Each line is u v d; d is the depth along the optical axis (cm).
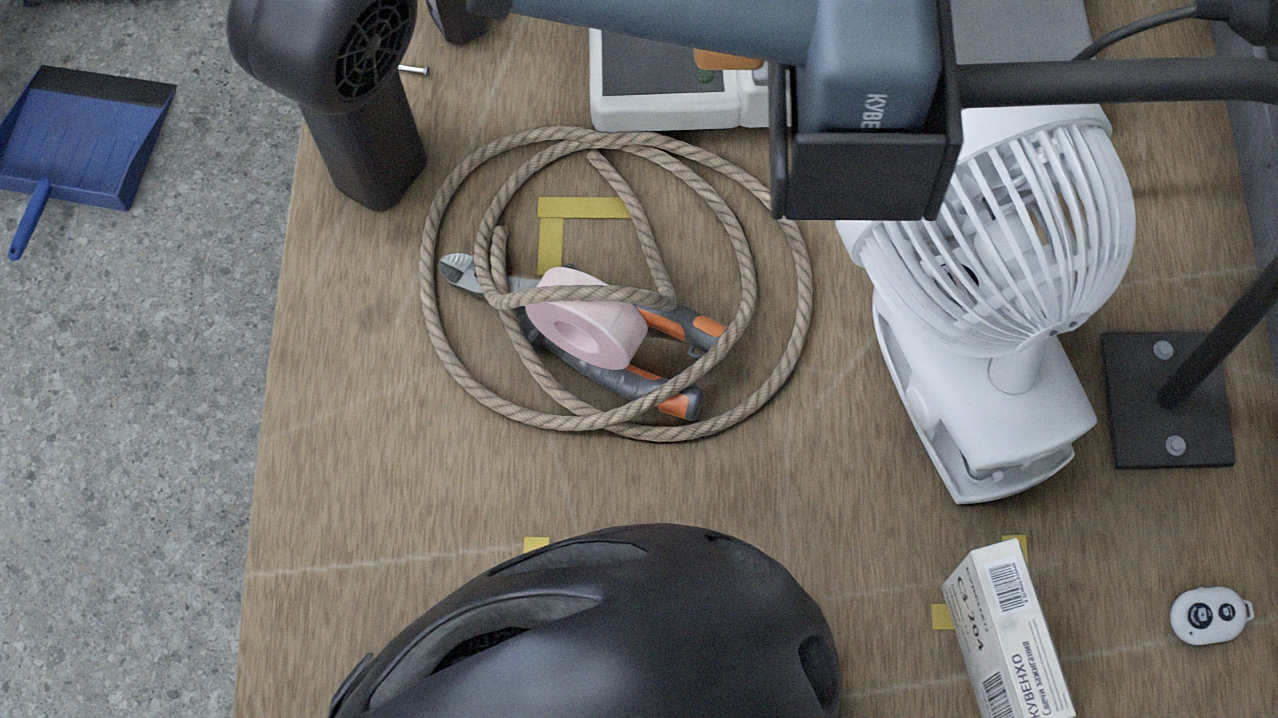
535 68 95.3
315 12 70.4
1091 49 78.4
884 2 47.2
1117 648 79.3
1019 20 88.9
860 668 78.5
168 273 185.3
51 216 188.5
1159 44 98.0
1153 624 80.0
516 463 83.2
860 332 87.6
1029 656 70.0
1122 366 86.5
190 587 166.8
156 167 192.4
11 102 196.5
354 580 79.7
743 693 60.2
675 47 91.1
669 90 89.6
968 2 89.4
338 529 81.0
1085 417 77.3
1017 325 67.8
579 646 58.6
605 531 69.8
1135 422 84.9
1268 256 88.4
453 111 93.7
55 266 185.1
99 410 176.3
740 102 89.8
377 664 64.9
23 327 181.0
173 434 175.4
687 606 61.1
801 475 83.5
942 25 50.5
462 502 82.1
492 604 63.0
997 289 66.2
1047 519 82.7
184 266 185.8
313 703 76.5
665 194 91.4
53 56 200.2
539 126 93.3
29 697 159.3
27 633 162.8
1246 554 81.9
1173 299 89.3
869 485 83.3
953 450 84.0
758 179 92.1
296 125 195.9
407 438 83.7
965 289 77.9
